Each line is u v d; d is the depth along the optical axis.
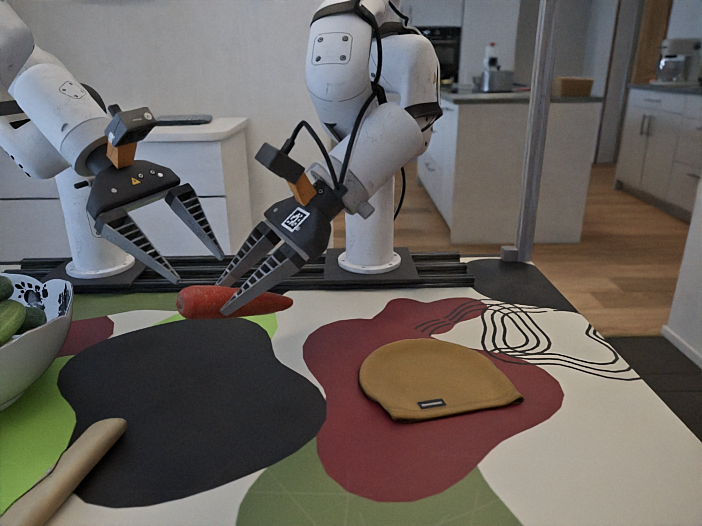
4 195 1.418
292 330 0.866
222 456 0.593
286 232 0.620
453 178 3.361
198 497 0.537
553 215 3.429
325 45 0.612
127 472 0.571
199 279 1.018
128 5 1.589
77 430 0.637
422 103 0.889
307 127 0.597
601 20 5.909
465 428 0.633
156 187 0.664
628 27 5.561
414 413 0.648
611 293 2.758
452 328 0.867
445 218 3.655
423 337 0.840
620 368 0.751
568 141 3.263
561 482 0.551
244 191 1.687
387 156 0.630
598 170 5.710
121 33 1.616
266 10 1.597
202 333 0.860
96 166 0.645
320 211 0.630
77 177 0.959
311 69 0.612
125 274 1.030
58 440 0.620
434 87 0.913
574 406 0.671
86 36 1.618
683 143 3.862
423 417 0.644
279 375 0.743
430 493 0.539
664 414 0.654
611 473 0.563
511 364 0.764
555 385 0.714
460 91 3.773
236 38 1.624
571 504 0.524
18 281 0.795
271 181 1.781
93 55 1.638
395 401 0.661
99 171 0.645
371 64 0.898
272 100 1.689
